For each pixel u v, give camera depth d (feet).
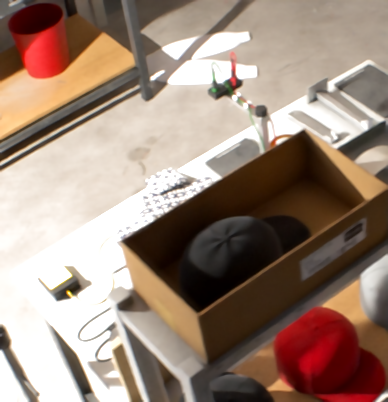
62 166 12.295
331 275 5.394
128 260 5.077
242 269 5.030
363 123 8.691
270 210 5.742
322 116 8.874
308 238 5.483
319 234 5.045
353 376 6.678
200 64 13.600
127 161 12.332
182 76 13.425
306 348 6.408
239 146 8.555
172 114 12.964
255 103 13.092
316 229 5.633
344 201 5.747
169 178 8.286
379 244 5.584
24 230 11.519
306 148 5.734
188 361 4.954
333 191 5.782
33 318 10.585
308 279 5.237
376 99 8.987
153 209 8.022
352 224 5.227
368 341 6.927
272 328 5.200
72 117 12.976
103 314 7.315
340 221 5.118
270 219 5.599
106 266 7.648
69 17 13.563
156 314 5.247
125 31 14.372
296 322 6.554
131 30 12.173
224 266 5.005
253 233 5.142
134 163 12.303
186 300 5.181
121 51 12.920
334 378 6.493
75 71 12.638
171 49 13.884
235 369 6.769
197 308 5.147
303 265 5.109
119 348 6.231
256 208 5.743
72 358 8.523
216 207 5.455
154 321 5.215
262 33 14.237
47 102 12.195
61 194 11.937
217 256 5.027
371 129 6.144
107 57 12.834
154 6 14.831
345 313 7.102
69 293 7.392
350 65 13.657
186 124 12.813
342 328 6.532
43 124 12.046
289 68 13.624
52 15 12.472
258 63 13.718
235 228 5.150
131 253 4.965
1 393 9.893
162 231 5.230
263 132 7.727
